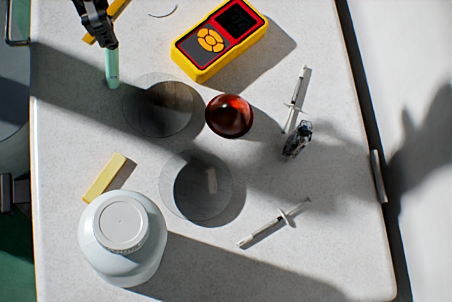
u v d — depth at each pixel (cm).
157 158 73.5
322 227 74.2
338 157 77.9
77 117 73.5
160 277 68.5
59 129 72.5
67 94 74.3
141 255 52.5
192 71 75.6
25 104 104.3
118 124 74.1
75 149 72.0
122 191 54.9
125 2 80.5
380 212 76.6
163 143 74.3
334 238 73.9
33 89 74.0
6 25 77.9
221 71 79.3
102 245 48.6
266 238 72.4
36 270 66.8
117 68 70.0
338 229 74.4
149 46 78.7
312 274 71.8
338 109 80.5
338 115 80.1
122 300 66.7
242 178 74.6
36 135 71.9
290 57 82.0
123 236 48.8
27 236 124.8
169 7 81.4
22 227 125.3
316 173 76.6
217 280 69.5
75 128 72.9
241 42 77.8
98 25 52.7
